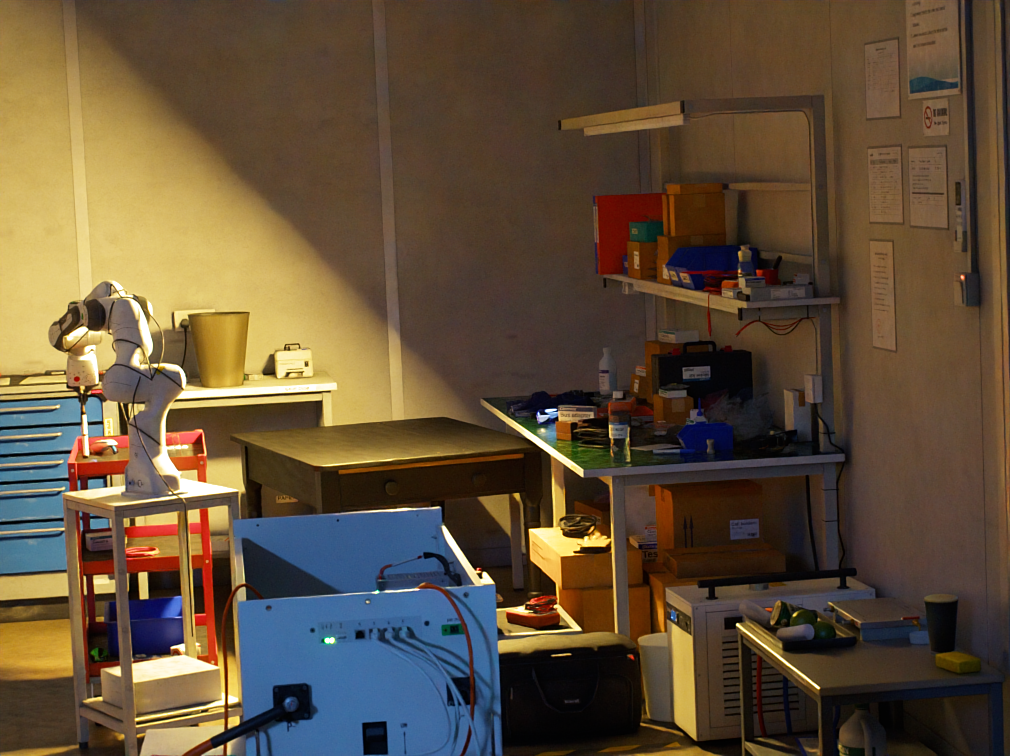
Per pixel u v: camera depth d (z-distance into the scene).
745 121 8.382
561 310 10.118
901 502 6.799
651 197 9.367
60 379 9.397
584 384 10.159
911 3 6.437
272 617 3.323
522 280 10.083
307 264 9.946
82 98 9.757
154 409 7.023
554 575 7.634
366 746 3.377
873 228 6.921
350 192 9.947
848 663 6.004
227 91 9.838
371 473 8.174
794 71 7.692
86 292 9.823
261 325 9.941
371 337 10.011
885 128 6.751
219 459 9.963
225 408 9.949
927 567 6.592
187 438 8.148
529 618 7.315
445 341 10.058
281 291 9.940
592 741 7.004
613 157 10.094
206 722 7.470
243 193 9.883
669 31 9.555
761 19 8.078
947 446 6.360
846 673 5.889
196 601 9.632
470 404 10.096
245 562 4.120
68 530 7.126
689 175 9.336
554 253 10.092
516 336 10.099
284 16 9.846
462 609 3.356
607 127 8.452
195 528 8.179
